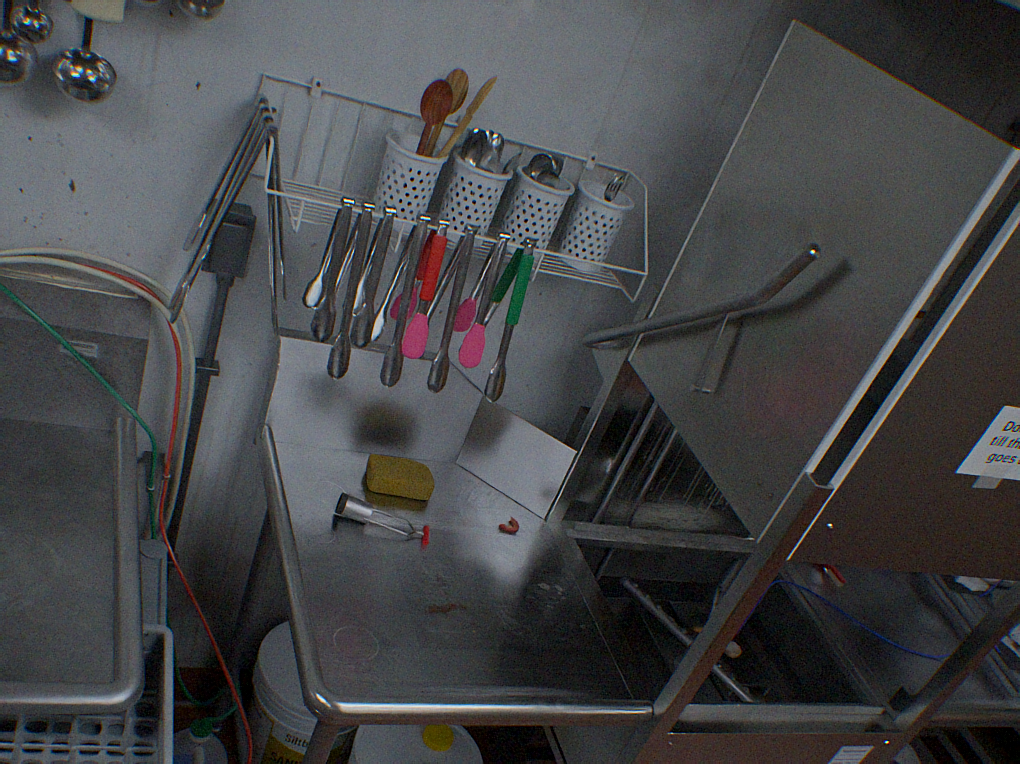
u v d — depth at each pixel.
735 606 1.617
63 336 1.814
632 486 2.258
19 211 1.720
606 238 1.894
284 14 1.627
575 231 1.896
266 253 1.885
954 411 1.453
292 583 1.740
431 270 1.715
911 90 1.378
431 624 1.835
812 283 1.525
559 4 1.729
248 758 2.101
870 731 2.017
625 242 2.073
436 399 2.157
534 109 1.839
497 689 1.760
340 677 1.659
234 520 2.284
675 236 2.096
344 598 1.812
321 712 1.569
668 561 2.448
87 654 1.525
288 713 2.288
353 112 1.757
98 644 1.546
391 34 1.689
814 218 1.533
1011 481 1.597
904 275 1.363
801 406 1.524
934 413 1.444
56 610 1.571
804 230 1.551
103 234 1.783
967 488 1.579
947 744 3.143
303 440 2.137
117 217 1.769
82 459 1.871
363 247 1.663
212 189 1.731
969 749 3.577
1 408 1.875
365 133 1.787
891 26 1.915
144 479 2.147
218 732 2.560
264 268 1.904
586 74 1.821
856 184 1.458
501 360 1.841
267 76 1.682
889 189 1.400
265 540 2.179
